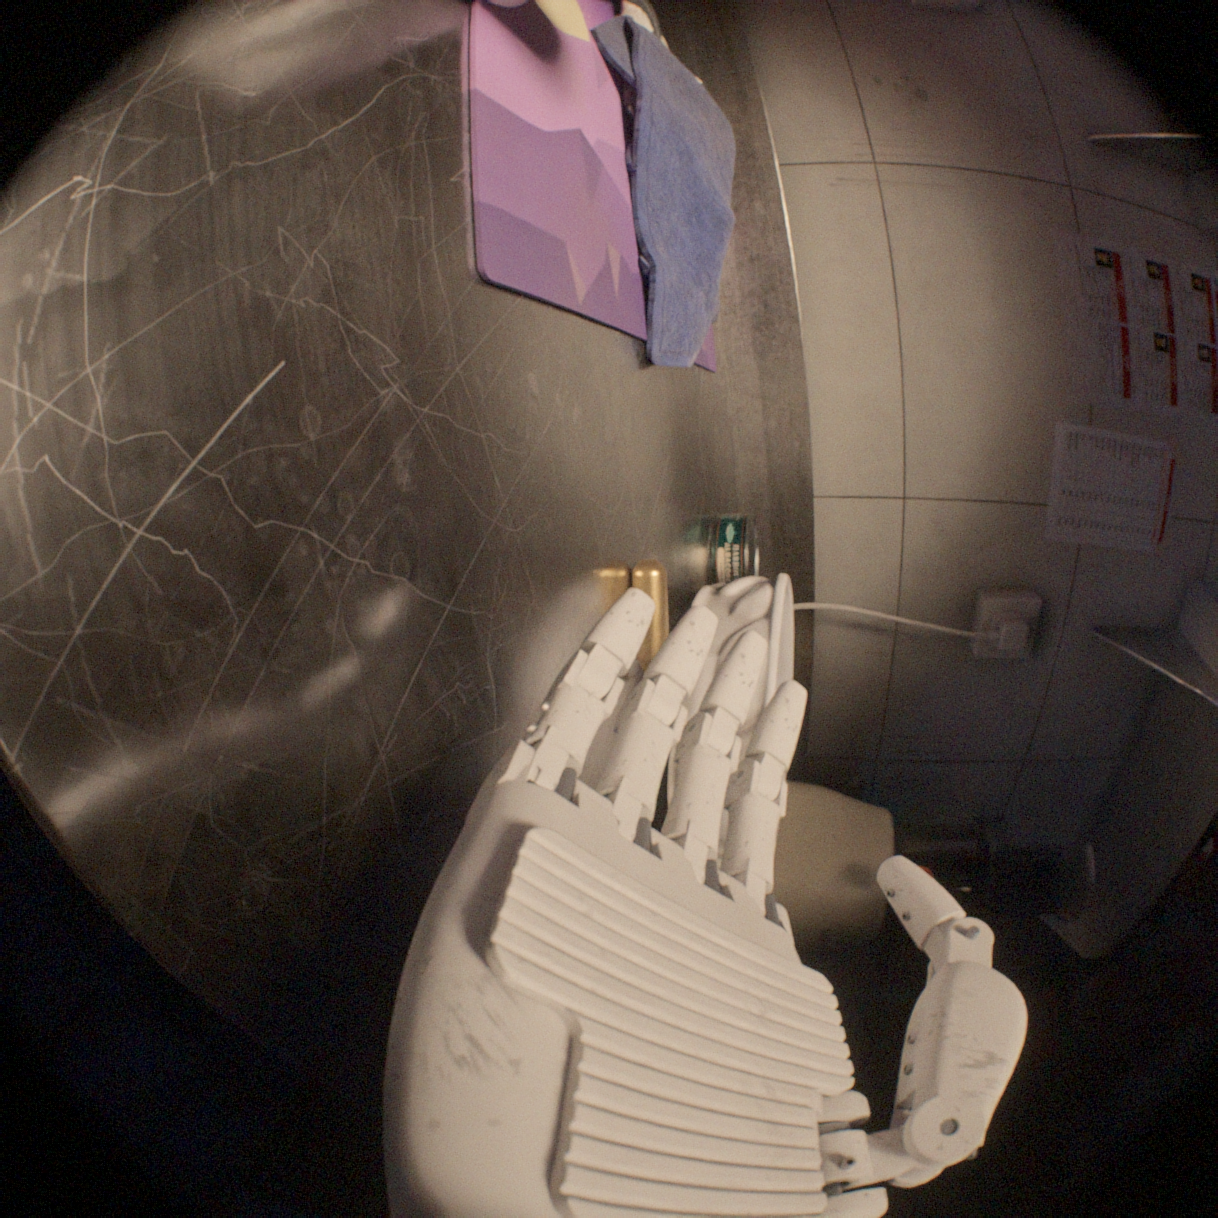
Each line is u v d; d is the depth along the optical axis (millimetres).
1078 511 497
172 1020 512
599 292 226
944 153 366
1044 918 647
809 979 83
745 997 70
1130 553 485
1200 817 367
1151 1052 912
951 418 516
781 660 492
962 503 555
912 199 412
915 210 417
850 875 486
